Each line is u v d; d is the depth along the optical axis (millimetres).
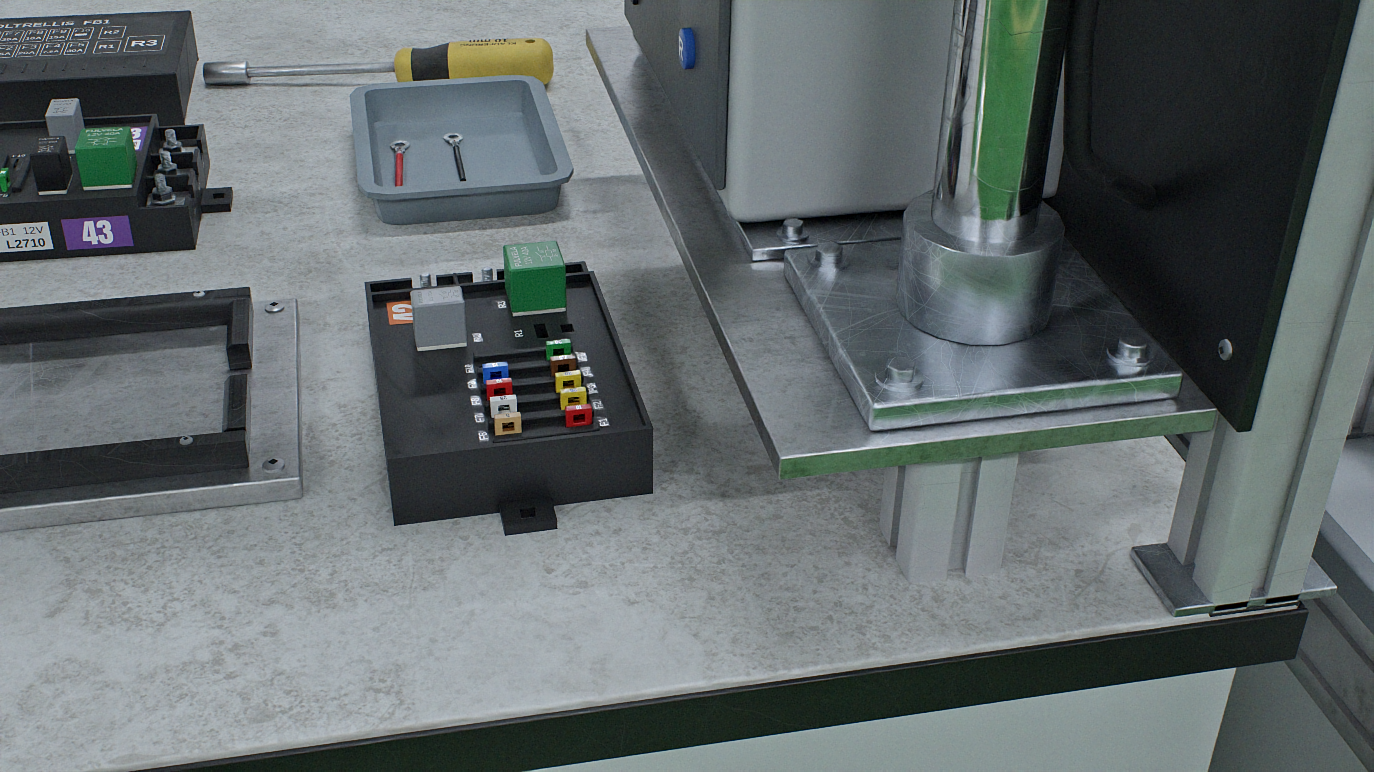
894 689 602
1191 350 602
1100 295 625
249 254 857
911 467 615
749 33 634
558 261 740
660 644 601
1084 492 687
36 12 1164
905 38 649
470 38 1134
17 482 653
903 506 630
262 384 727
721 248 679
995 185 567
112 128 859
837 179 677
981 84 549
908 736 637
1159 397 582
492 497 663
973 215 575
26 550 643
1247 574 614
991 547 633
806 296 627
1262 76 536
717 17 641
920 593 629
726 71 651
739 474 694
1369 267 544
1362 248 541
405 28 1149
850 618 616
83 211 838
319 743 560
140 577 630
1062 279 636
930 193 613
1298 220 530
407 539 652
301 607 616
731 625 611
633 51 871
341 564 638
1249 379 564
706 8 659
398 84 995
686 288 833
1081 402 576
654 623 611
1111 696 650
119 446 660
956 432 565
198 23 1151
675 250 868
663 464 700
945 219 584
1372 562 841
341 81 1063
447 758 573
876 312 611
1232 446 591
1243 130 551
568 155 910
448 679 584
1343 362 565
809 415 572
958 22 549
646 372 763
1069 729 656
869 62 651
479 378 701
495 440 656
